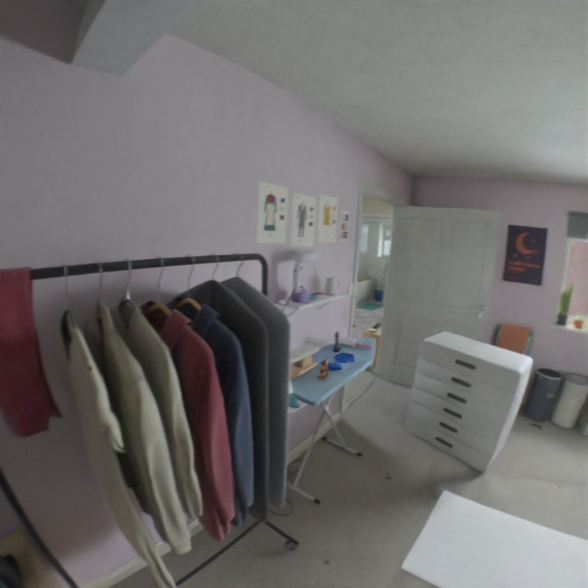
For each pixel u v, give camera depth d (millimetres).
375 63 1009
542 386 2229
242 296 928
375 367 3618
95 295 826
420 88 1163
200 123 1011
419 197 3104
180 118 939
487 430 1725
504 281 2659
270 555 1198
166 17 483
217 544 1230
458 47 789
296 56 1003
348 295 2213
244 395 720
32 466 660
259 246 1398
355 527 1393
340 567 1135
